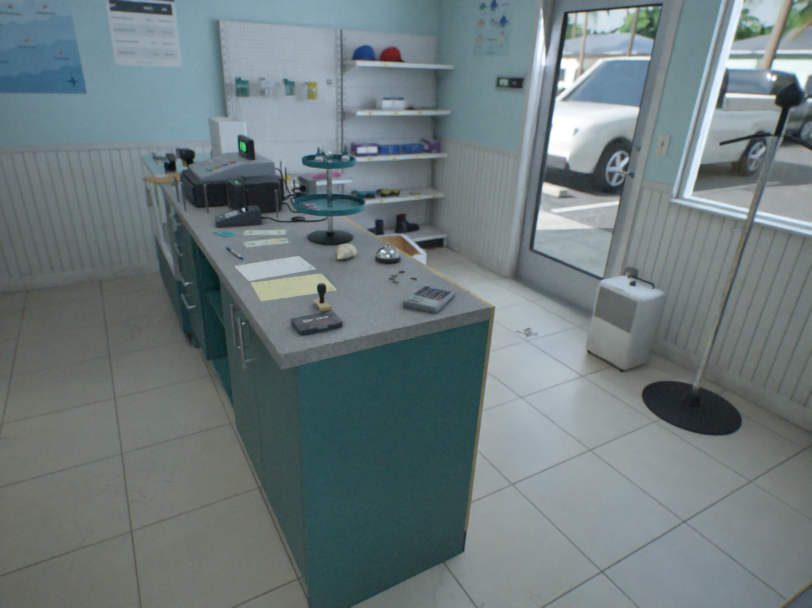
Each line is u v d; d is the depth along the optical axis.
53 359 2.873
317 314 1.306
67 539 1.807
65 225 3.666
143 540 1.815
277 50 3.873
